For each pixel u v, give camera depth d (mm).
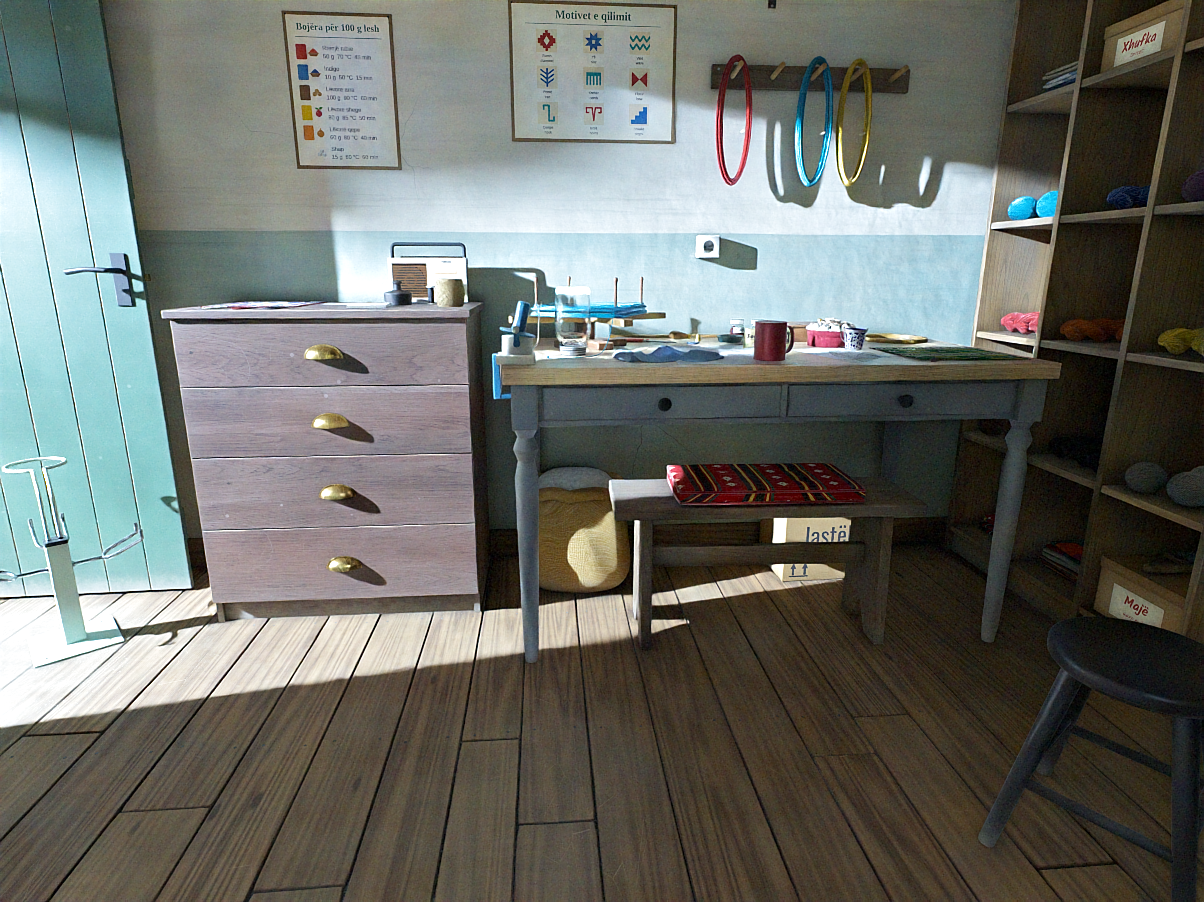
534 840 1277
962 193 2346
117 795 1383
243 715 1631
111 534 2185
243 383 1878
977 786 1412
